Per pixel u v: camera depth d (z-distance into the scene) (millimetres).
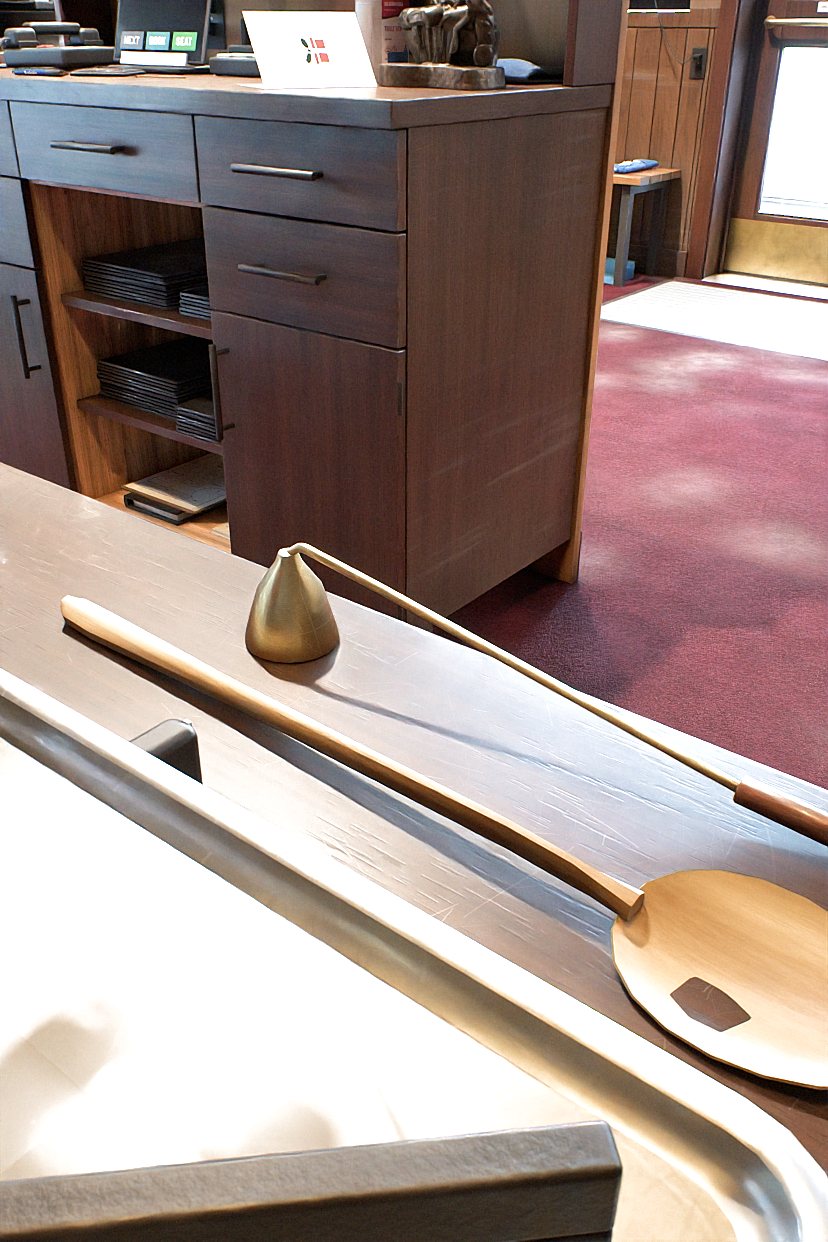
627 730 324
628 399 3265
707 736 1726
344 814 313
